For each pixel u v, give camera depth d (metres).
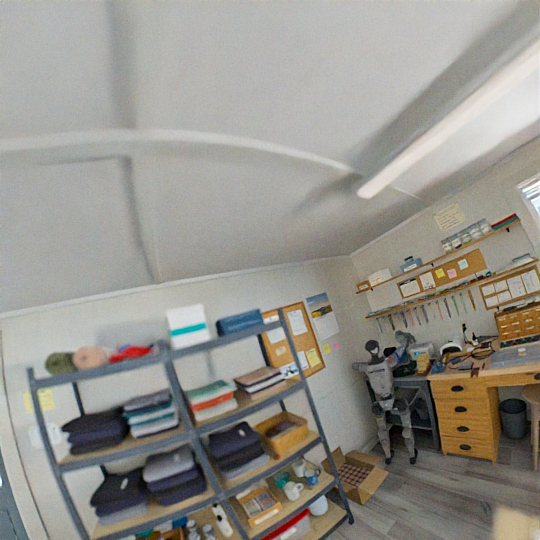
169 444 0.673
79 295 0.969
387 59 0.292
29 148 0.215
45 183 0.313
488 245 1.103
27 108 0.161
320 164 0.671
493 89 0.294
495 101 0.387
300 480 0.999
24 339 0.730
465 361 1.032
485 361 0.909
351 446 1.514
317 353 1.708
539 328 0.725
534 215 0.772
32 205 0.336
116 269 0.896
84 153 0.308
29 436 0.553
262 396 1.013
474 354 1.072
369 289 2.186
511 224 0.827
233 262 1.424
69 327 0.923
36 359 0.740
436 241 1.502
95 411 0.832
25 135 0.195
